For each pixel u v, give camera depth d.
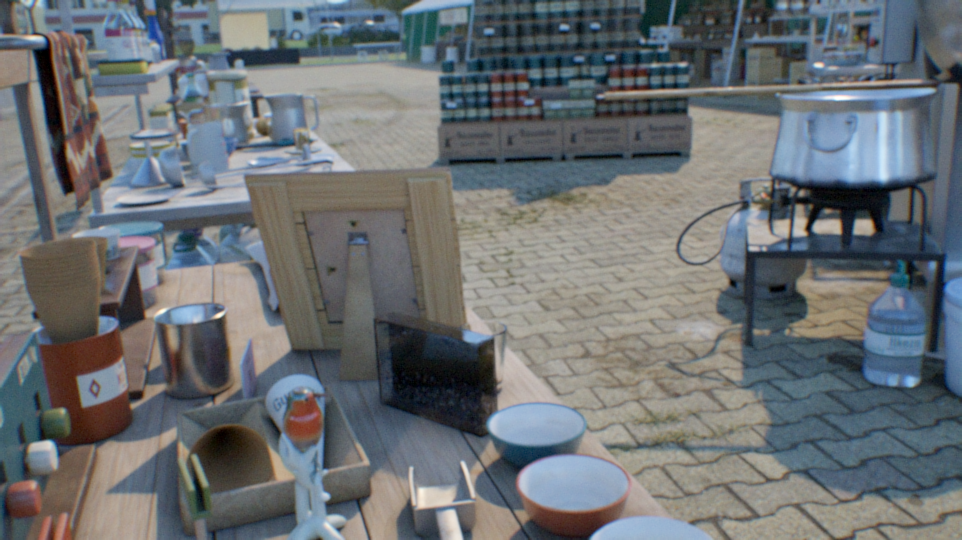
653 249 4.577
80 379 0.943
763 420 2.587
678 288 3.890
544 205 5.836
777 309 3.551
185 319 1.122
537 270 4.289
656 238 4.813
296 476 0.736
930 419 2.544
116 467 0.908
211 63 5.854
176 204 2.033
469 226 5.253
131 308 1.339
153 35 3.129
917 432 2.471
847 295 3.686
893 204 3.944
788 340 3.208
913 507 2.104
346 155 8.749
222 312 1.111
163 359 1.069
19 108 1.501
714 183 6.308
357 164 8.107
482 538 0.748
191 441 0.897
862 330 3.274
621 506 0.726
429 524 0.751
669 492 2.221
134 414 1.036
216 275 1.631
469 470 0.864
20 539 0.733
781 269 3.615
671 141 7.541
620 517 0.769
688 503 2.166
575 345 3.267
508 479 0.843
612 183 6.503
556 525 0.719
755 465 2.333
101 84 1.903
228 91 3.140
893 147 2.885
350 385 1.088
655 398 2.778
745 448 2.427
